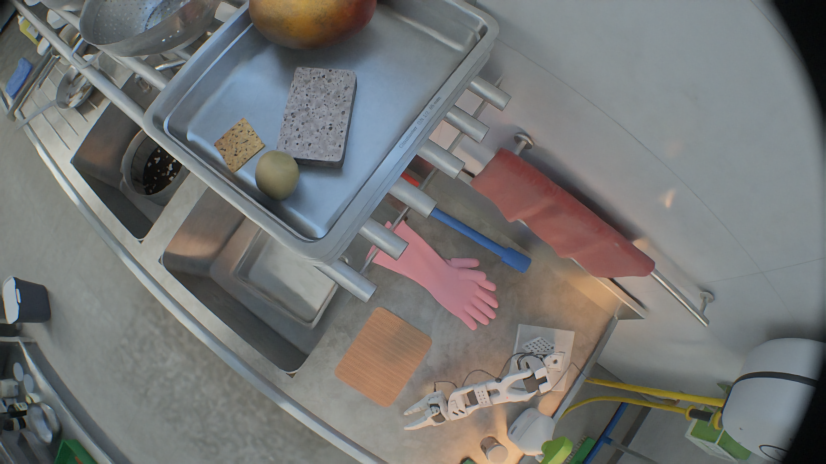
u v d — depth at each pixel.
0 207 2.002
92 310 1.891
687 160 0.426
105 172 1.315
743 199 0.384
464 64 0.390
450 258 1.051
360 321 1.022
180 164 1.436
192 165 0.370
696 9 0.246
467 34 0.435
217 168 0.425
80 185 1.086
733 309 0.584
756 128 0.289
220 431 1.796
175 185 1.297
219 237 1.319
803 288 0.365
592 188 0.658
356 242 1.392
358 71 0.458
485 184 0.757
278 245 1.388
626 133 0.481
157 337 1.875
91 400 1.793
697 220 0.500
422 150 0.497
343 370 0.996
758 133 0.291
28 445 1.466
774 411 0.360
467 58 0.391
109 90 0.516
